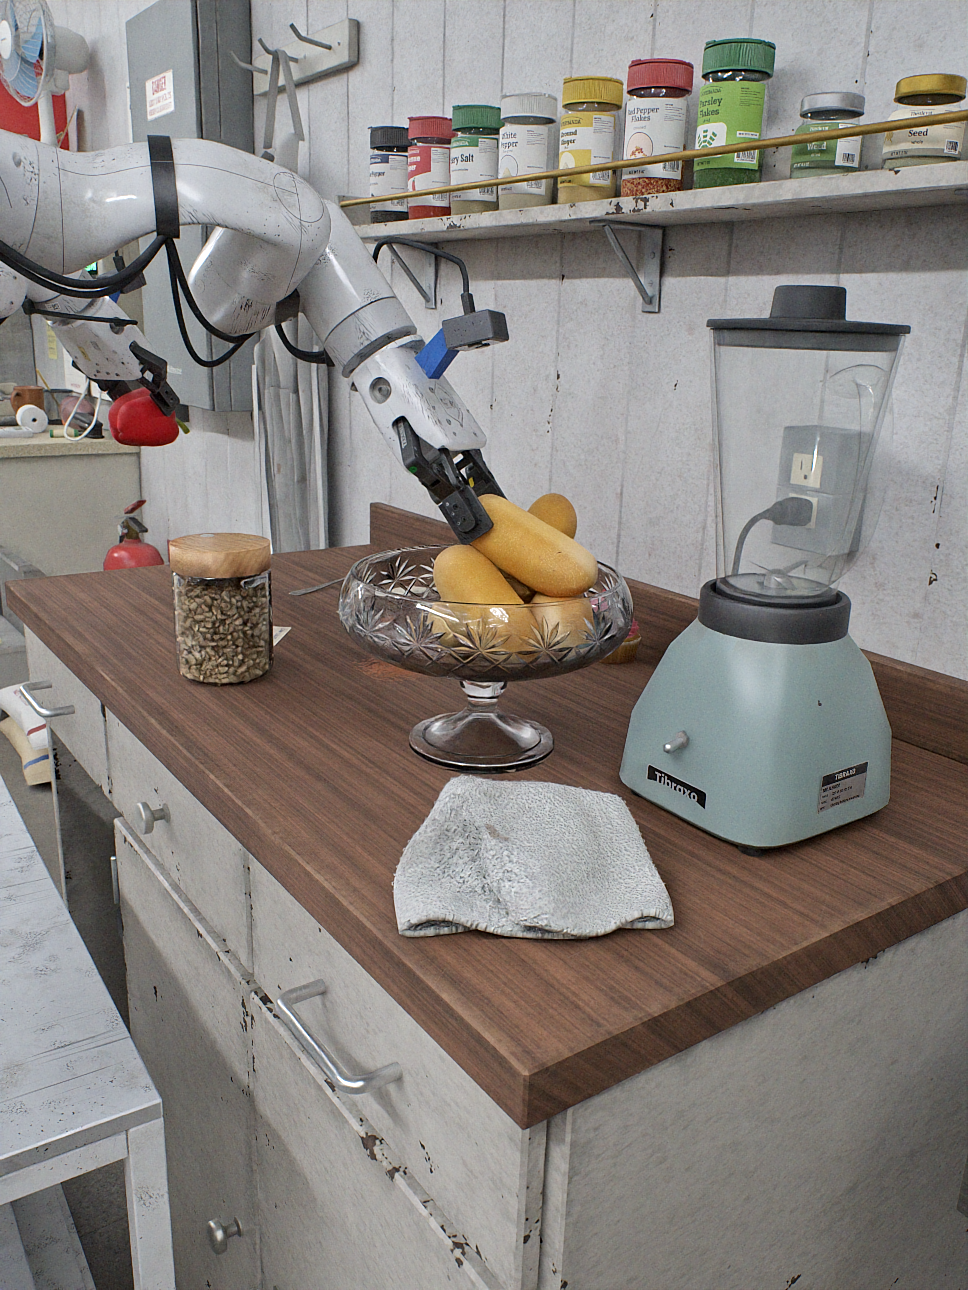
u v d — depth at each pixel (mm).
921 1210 883
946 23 884
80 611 1327
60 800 1566
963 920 787
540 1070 542
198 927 1012
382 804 828
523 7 1309
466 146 1306
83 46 2581
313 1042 711
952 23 880
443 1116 653
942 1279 952
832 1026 714
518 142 1226
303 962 805
